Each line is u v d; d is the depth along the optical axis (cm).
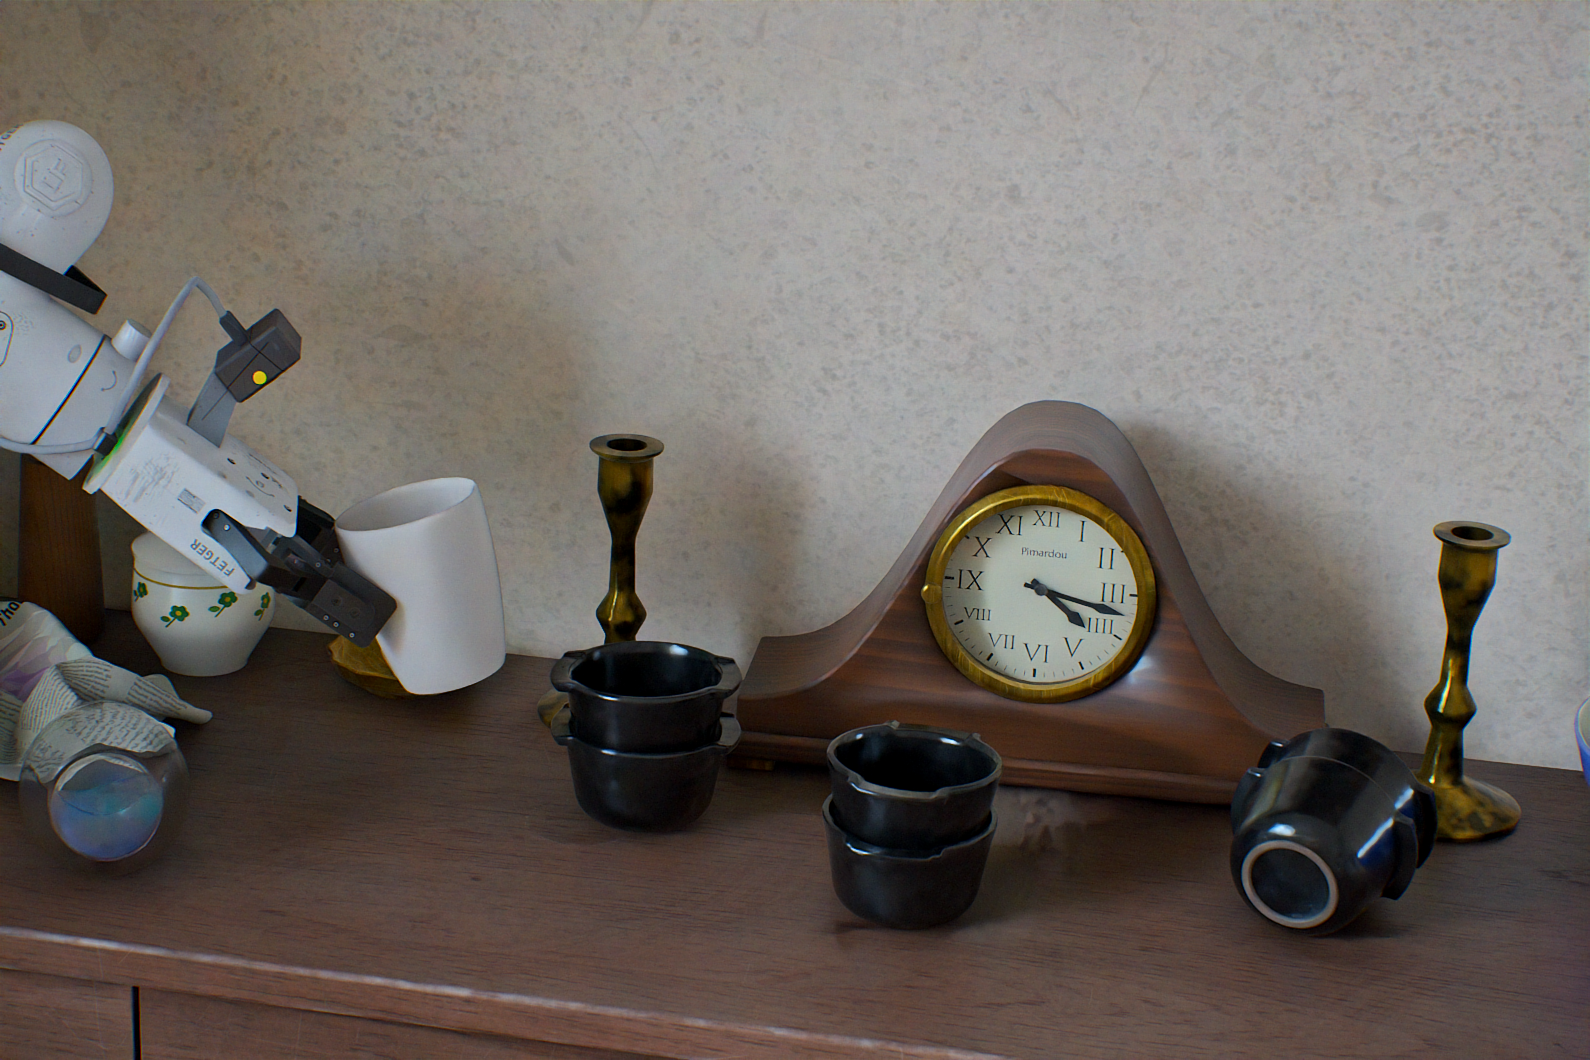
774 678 190.0
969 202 192.0
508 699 197.5
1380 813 170.2
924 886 168.1
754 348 197.2
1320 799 169.4
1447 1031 162.5
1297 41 185.7
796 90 191.5
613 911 170.9
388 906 170.0
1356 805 169.6
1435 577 194.7
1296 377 192.1
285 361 171.0
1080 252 191.9
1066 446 181.5
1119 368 193.8
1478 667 196.0
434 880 173.2
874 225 193.4
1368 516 194.1
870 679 186.5
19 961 165.4
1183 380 193.3
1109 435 187.0
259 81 196.9
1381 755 172.7
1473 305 188.9
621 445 191.8
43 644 190.8
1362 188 187.8
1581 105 184.1
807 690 187.2
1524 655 195.3
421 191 197.4
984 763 171.9
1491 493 192.4
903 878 167.8
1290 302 190.7
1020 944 169.6
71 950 164.7
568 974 163.8
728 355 197.6
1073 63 188.3
